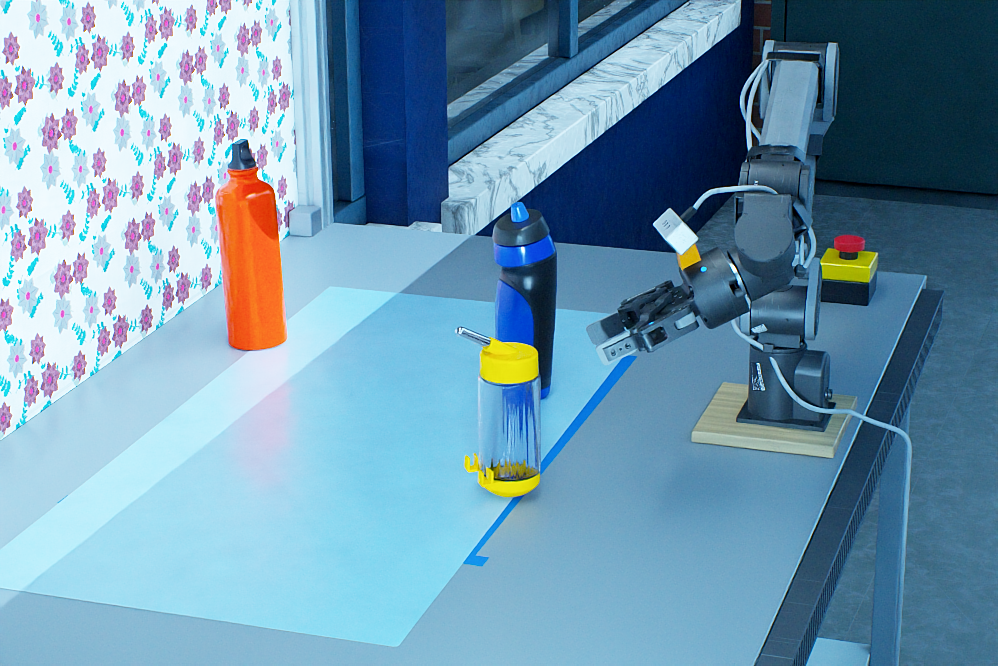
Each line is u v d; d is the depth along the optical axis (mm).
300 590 2055
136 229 2682
